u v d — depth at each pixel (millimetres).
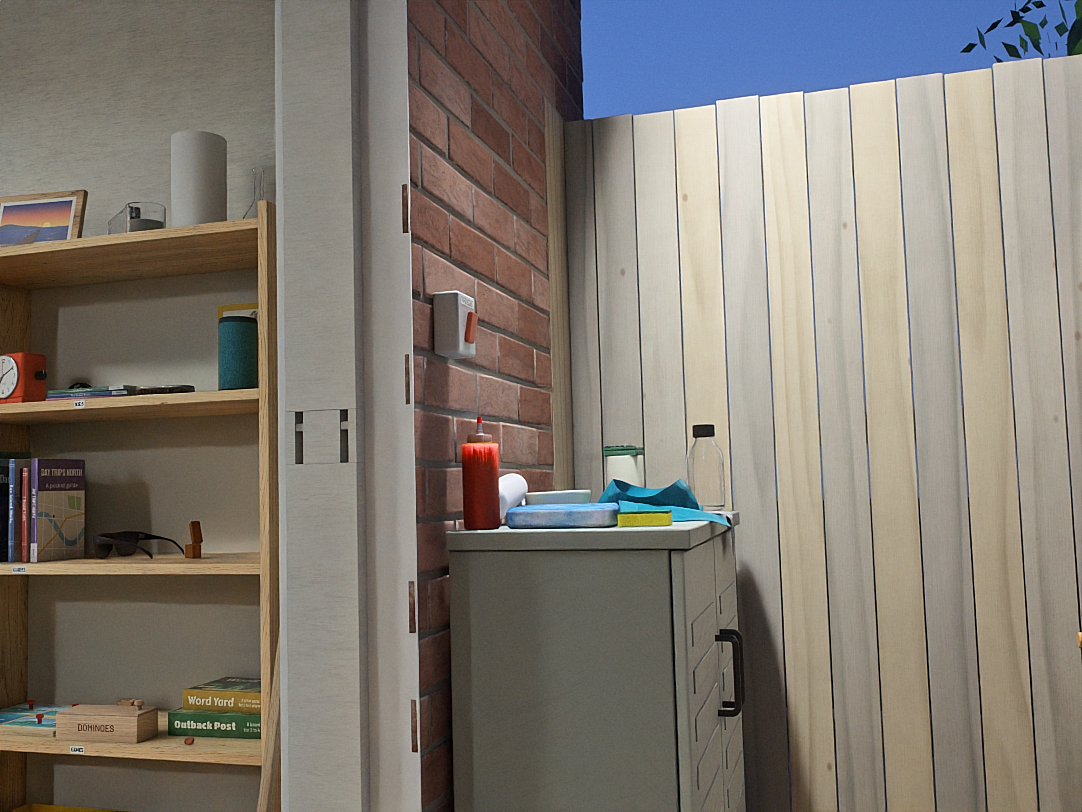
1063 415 2124
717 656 1801
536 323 2172
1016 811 2101
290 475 1536
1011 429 2150
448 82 1734
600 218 2441
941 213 2217
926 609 2175
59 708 2196
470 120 1838
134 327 2302
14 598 2300
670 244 2388
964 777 2132
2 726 2036
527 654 1535
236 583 2184
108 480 2296
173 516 2241
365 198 1563
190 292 2265
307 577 1517
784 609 2261
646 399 2381
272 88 2263
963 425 2194
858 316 2254
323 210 1549
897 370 2224
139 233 1955
